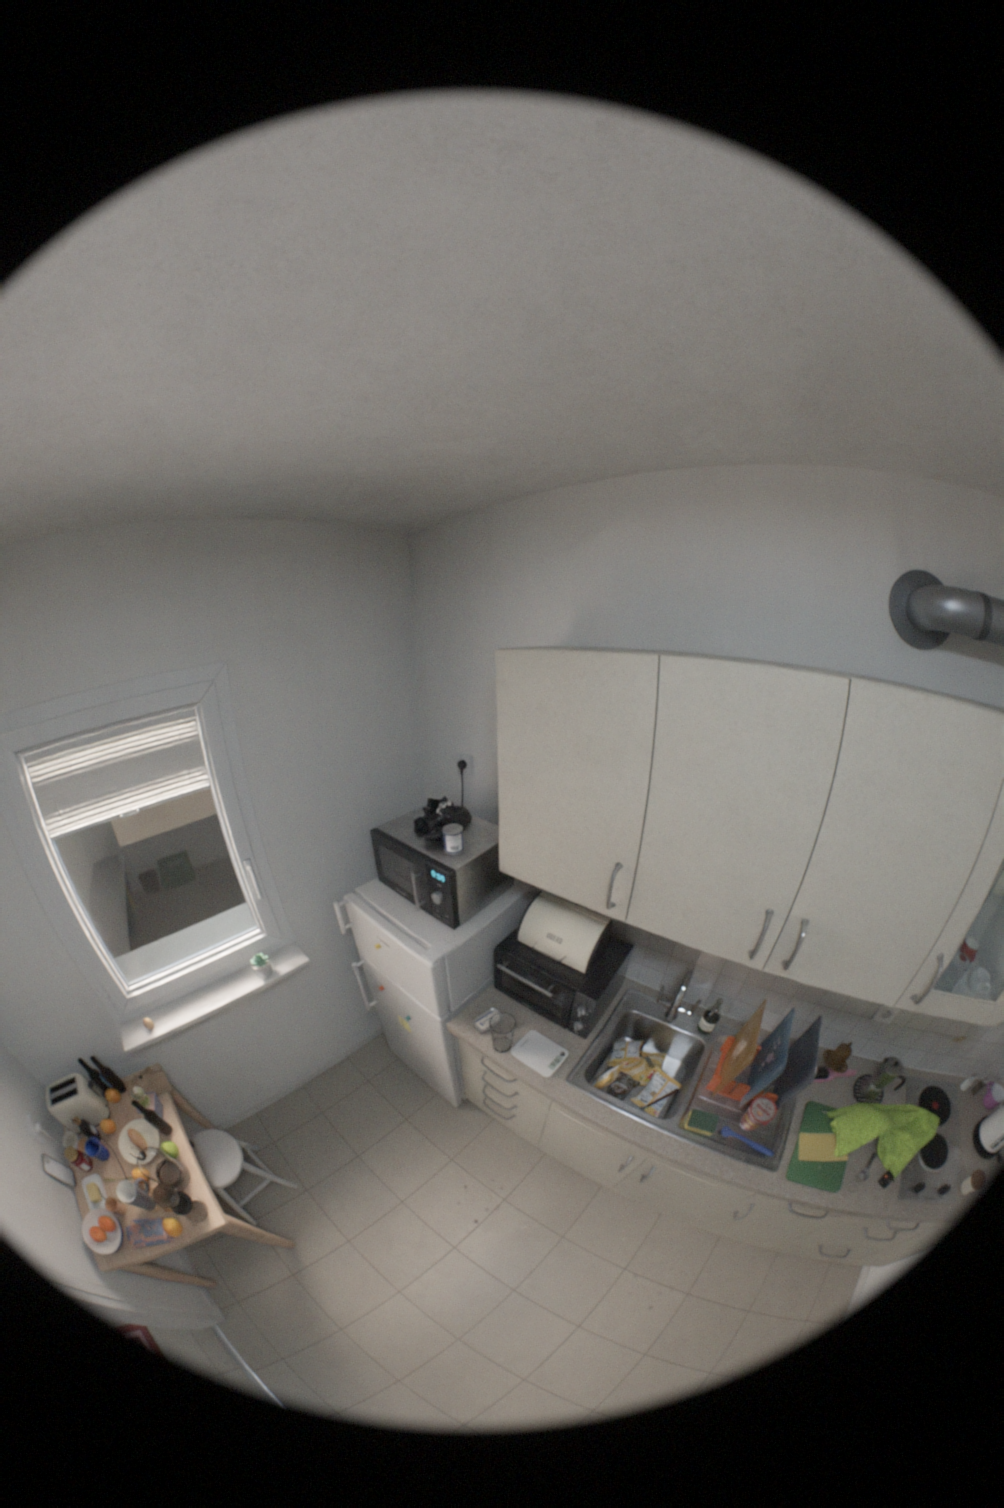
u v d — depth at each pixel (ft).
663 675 2.403
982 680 1.198
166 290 0.413
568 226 0.458
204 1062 3.738
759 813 2.135
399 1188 3.453
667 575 3.025
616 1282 1.706
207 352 0.890
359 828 5.475
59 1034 2.135
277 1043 4.725
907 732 1.321
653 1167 2.357
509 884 4.751
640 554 3.130
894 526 1.458
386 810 5.806
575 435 2.265
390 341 1.184
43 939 2.198
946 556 1.185
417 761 6.110
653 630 3.283
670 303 0.769
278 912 4.622
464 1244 2.584
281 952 4.619
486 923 4.240
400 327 1.085
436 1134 4.432
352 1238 2.531
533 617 4.144
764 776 2.068
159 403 1.099
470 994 4.320
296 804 4.645
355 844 5.464
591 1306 1.412
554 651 2.942
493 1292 1.815
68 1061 2.136
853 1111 1.541
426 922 4.280
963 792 1.056
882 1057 1.919
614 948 3.981
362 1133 4.351
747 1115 2.055
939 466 0.833
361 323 1.013
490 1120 4.678
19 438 0.626
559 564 3.733
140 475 1.736
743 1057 2.407
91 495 1.637
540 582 3.952
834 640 2.159
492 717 4.954
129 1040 2.672
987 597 0.848
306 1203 2.956
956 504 0.928
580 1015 3.382
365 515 4.057
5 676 1.795
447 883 3.891
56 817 2.394
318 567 4.213
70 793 2.507
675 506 2.742
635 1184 2.630
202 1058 3.720
